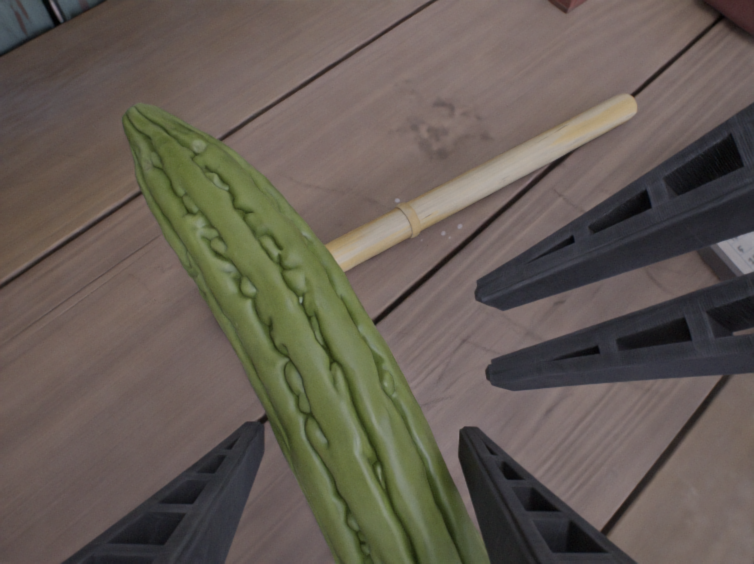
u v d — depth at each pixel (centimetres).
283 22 43.3
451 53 42.9
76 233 35.3
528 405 32.0
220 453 12.8
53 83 39.8
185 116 39.2
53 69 40.3
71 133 38.1
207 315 33.3
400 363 32.7
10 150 37.3
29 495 28.7
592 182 38.6
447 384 32.3
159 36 42.1
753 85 43.3
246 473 13.0
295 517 29.0
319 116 39.7
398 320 33.8
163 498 10.4
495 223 36.9
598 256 10.4
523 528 9.6
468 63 42.5
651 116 41.4
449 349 33.2
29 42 41.3
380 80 41.4
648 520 29.8
